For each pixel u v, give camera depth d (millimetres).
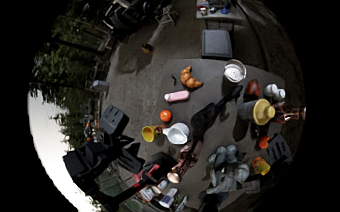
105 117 118
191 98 405
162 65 1736
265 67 609
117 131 113
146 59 2063
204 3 521
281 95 101
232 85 276
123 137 197
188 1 1487
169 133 387
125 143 212
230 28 918
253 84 199
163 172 352
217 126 324
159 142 481
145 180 286
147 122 1810
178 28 1607
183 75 382
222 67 327
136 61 2323
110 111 127
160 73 1741
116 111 124
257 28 452
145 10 1459
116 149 130
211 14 497
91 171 53
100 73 3582
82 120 3188
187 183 344
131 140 237
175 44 1608
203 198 244
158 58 1826
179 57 1527
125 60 2795
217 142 312
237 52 919
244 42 801
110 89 3286
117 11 813
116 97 2800
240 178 65
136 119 2026
